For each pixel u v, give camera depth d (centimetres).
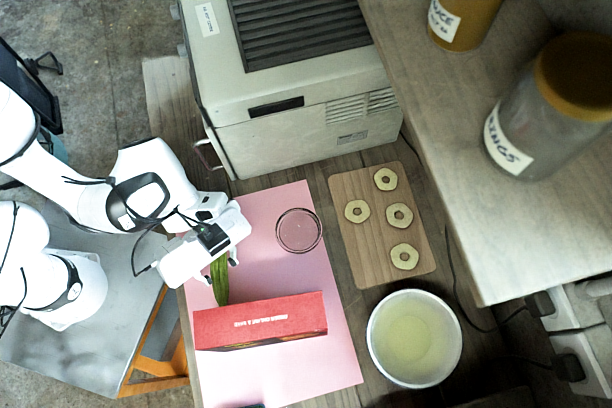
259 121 78.8
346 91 77.3
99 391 94.9
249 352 88.0
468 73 51.3
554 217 45.1
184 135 105.6
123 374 96.1
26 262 72.9
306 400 85.0
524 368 87.0
